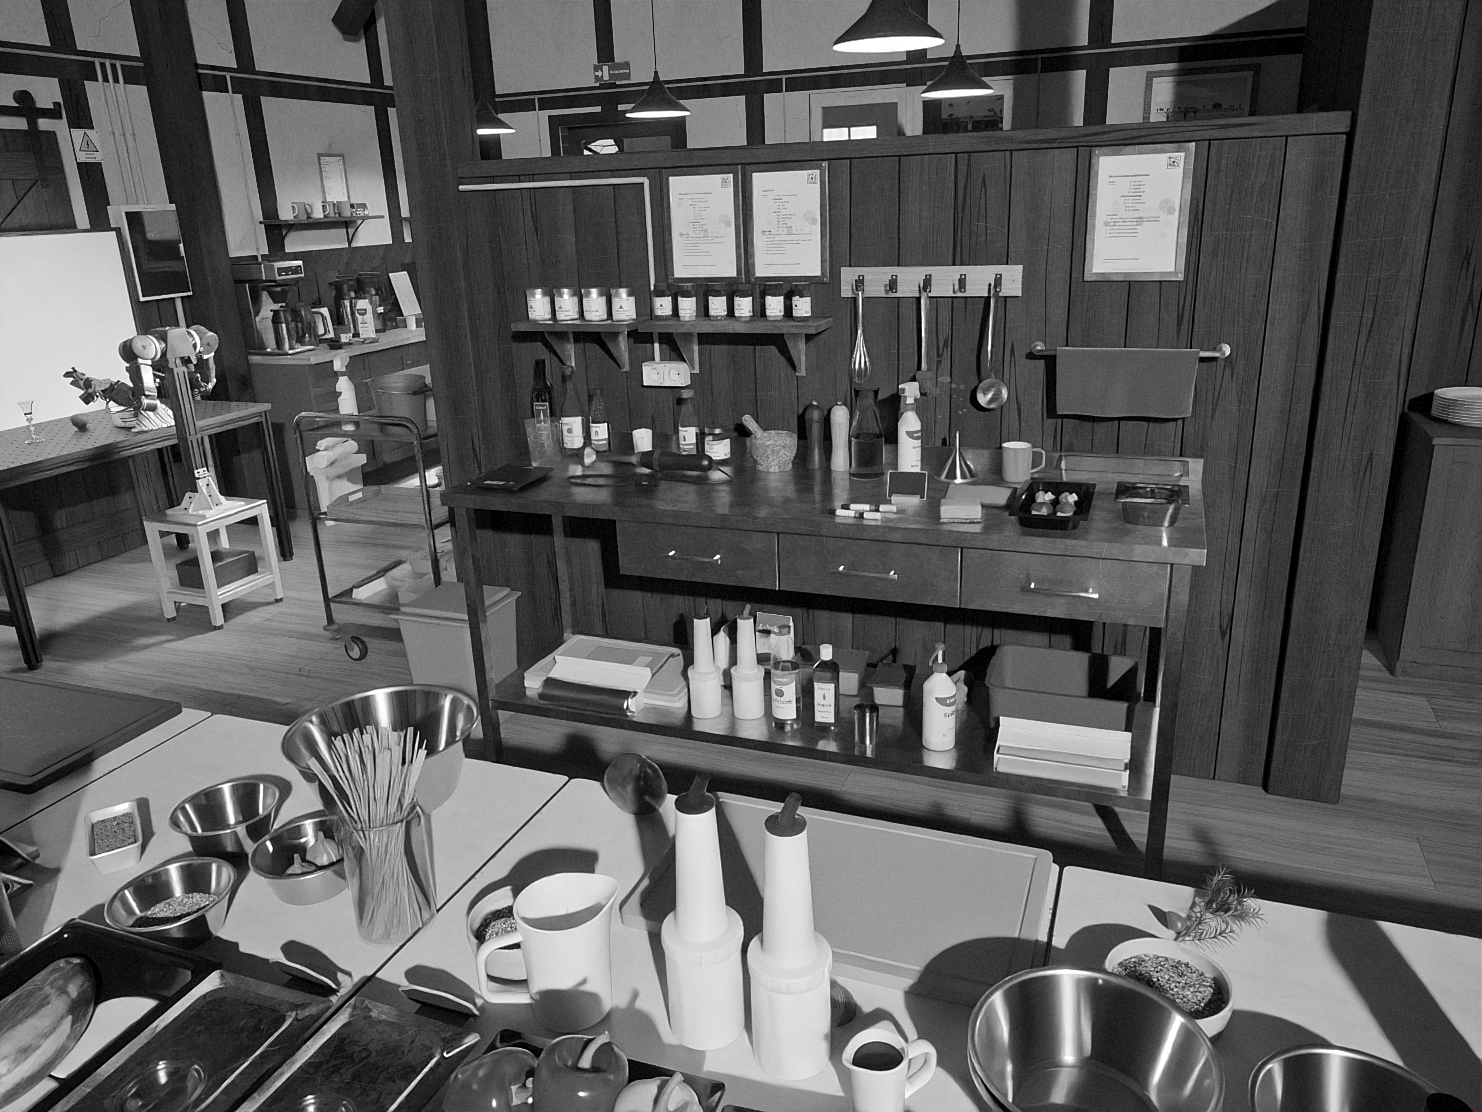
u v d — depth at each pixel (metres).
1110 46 6.501
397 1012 1.201
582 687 3.127
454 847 1.622
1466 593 3.506
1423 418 3.652
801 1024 1.146
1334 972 1.298
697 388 3.308
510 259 3.405
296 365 5.973
